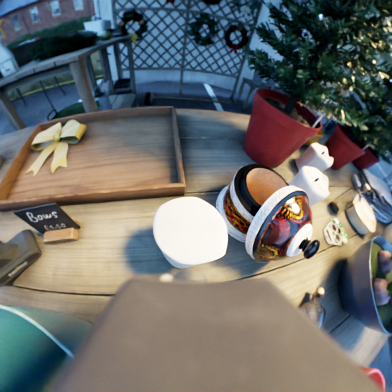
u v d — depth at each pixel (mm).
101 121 310
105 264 171
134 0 834
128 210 216
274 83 1699
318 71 117
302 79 120
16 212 111
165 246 129
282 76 139
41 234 166
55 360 81
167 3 892
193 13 1030
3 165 206
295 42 107
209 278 185
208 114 393
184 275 79
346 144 299
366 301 118
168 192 225
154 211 222
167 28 1221
